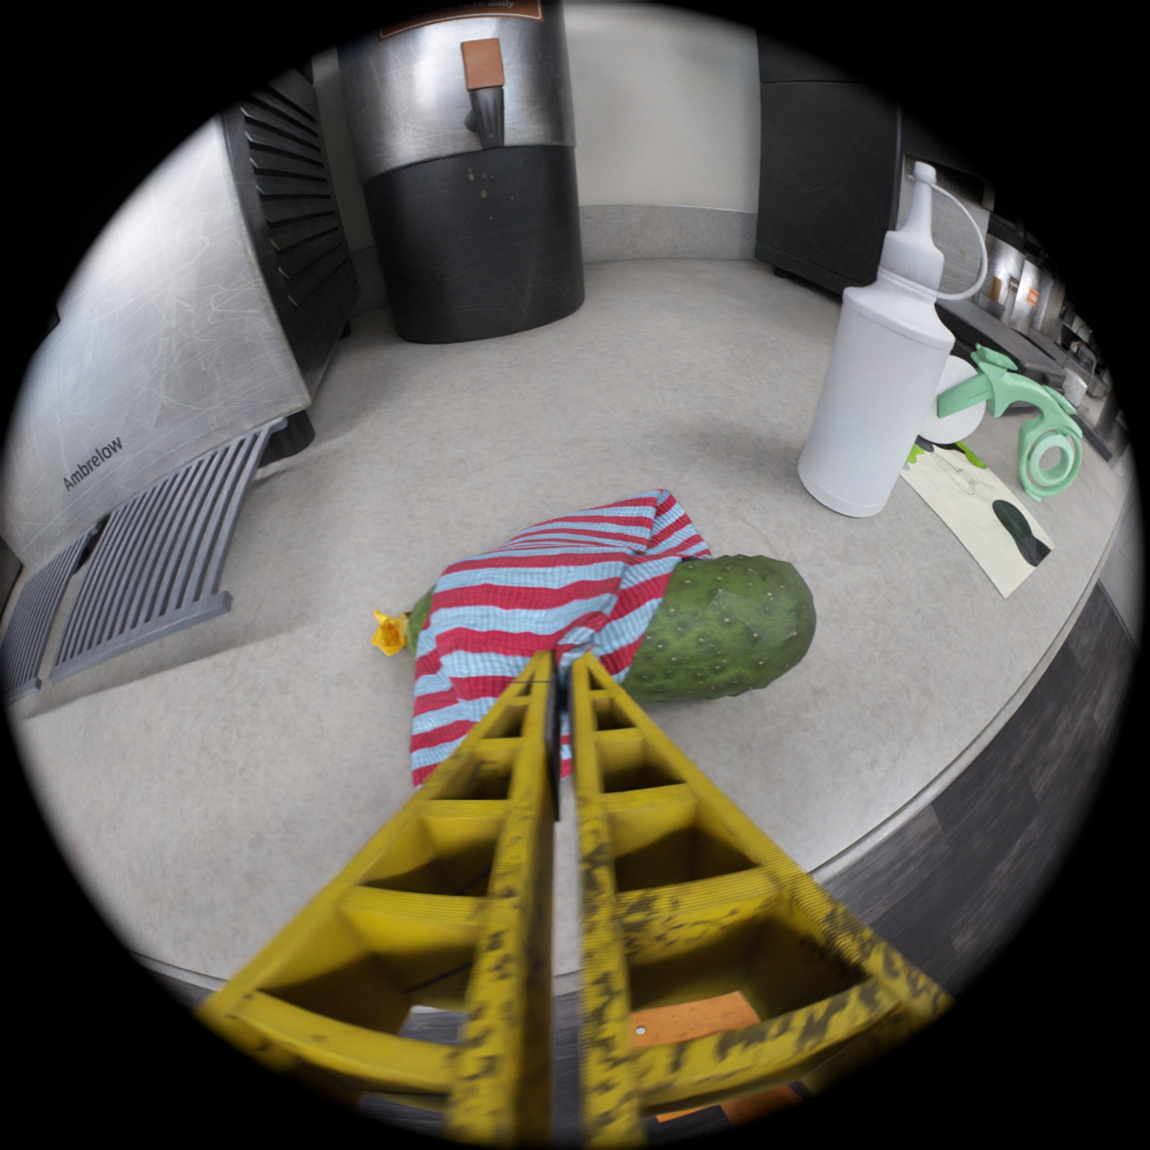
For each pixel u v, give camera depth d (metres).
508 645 0.116
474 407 0.286
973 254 0.307
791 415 0.261
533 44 0.151
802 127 0.292
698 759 0.136
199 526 0.159
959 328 0.285
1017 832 0.603
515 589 0.120
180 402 0.188
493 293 0.334
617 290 0.454
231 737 0.146
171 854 0.106
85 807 0.107
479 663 0.114
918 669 0.143
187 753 0.139
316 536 0.218
